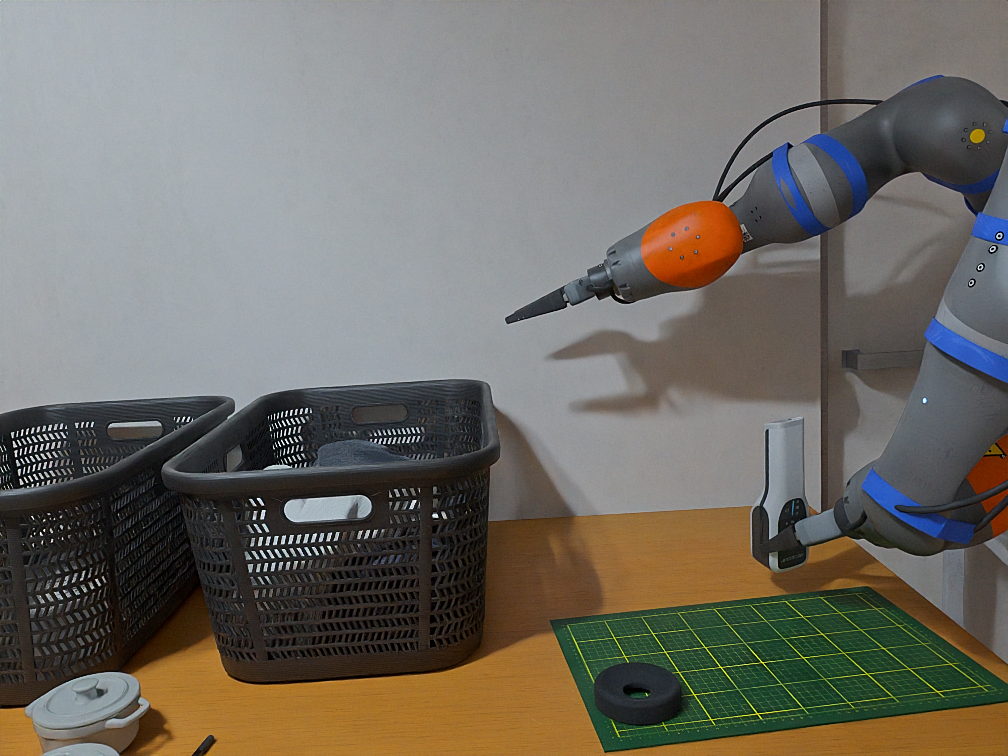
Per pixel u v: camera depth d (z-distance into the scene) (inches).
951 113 44.52
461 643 39.68
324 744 34.19
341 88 57.65
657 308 60.05
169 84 57.51
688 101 57.99
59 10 56.75
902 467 32.53
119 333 59.96
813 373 60.84
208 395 60.67
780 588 46.61
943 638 39.95
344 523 37.30
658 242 50.18
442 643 40.68
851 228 62.47
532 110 57.98
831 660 38.30
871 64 60.77
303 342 60.17
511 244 59.30
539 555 53.69
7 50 57.09
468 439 61.31
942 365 31.01
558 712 35.54
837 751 31.78
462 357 60.43
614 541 55.42
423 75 57.58
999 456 32.59
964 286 29.80
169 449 44.73
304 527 37.30
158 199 58.62
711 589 47.01
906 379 64.17
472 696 37.21
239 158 58.27
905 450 32.38
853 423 64.63
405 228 59.07
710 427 61.35
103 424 58.09
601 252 59.43
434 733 34.52
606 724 34.25
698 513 60.05
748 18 57.23
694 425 61.32
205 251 59.17
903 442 32.49
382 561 41.43
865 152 48.20
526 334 60.23
